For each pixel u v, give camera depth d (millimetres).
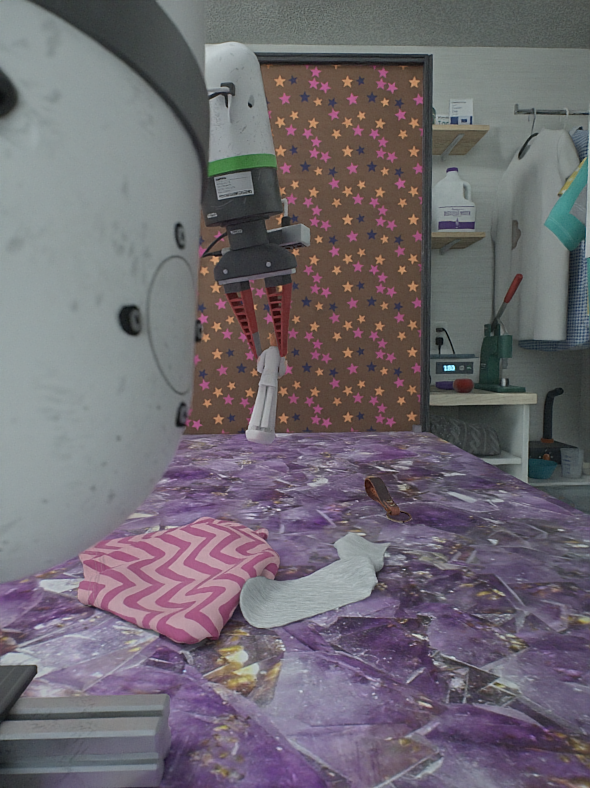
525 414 1558
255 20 1867
